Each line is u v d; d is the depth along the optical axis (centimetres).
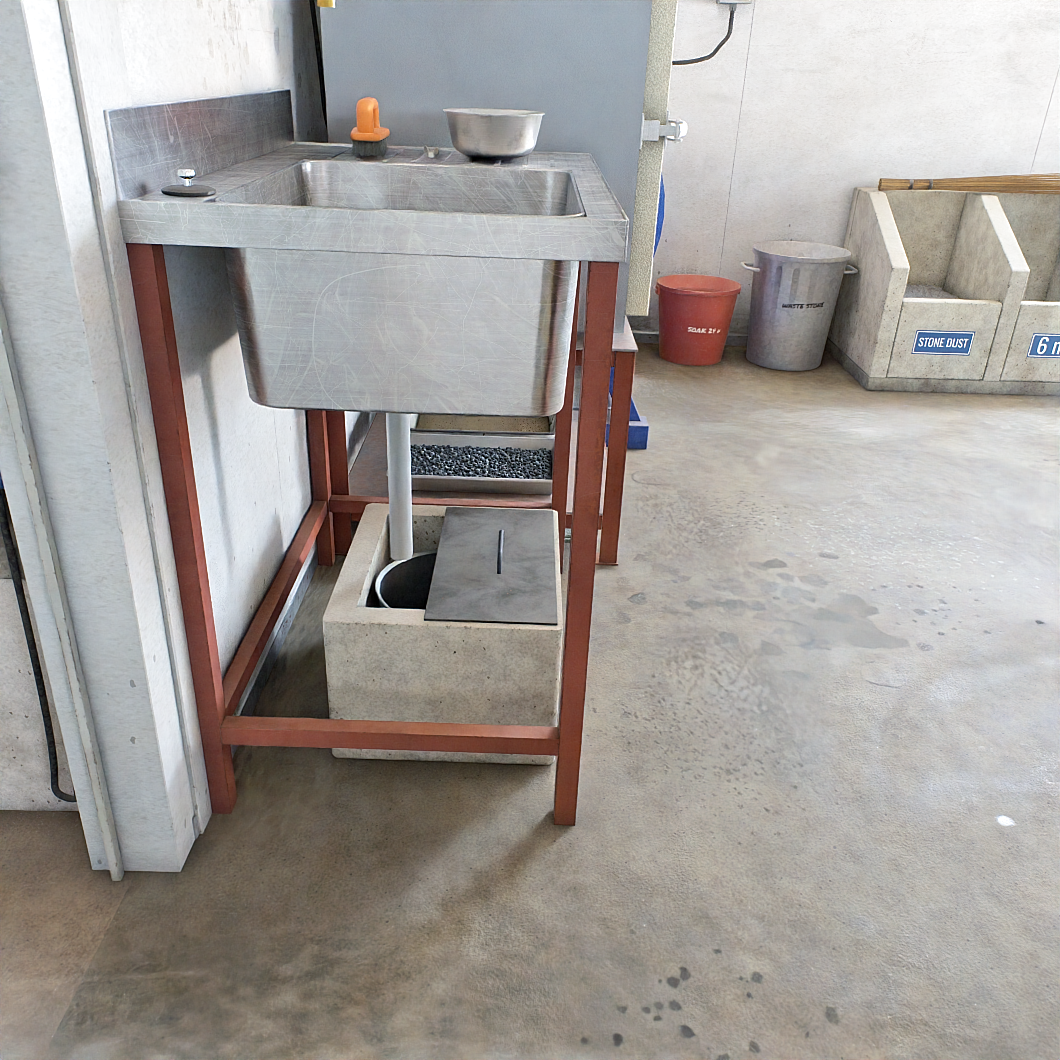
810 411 312.8
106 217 98.0
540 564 156.4
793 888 130.3
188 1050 106.9
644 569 211.0
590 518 116.7
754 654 181.8
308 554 199.5
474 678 143.4
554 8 165.5
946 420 308.6
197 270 127.2
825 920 125.7
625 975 117.1
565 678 127.6
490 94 171.6
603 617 192.1
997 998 116.4
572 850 135.1
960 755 157.0
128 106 102.6
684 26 333.7
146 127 106.5
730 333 382.0
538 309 109.5
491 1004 112.9
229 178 123.6
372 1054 107.0
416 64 169.7
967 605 201.4
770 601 200.1
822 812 143.8
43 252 92.3
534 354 112.2
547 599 146.2
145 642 113.9
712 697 168.9
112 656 113.5
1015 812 145.5
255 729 132.3
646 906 126.6
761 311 350.2
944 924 126.0
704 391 328.7
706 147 351.1
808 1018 112.8
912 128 347.4
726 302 346.0
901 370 331.4
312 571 203.0
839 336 365.5
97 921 122.0
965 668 180.0
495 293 108.7
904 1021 113.0
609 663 177.4
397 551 150.0
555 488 198.4
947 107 344.2
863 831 140.6
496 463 224.8
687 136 349.5
